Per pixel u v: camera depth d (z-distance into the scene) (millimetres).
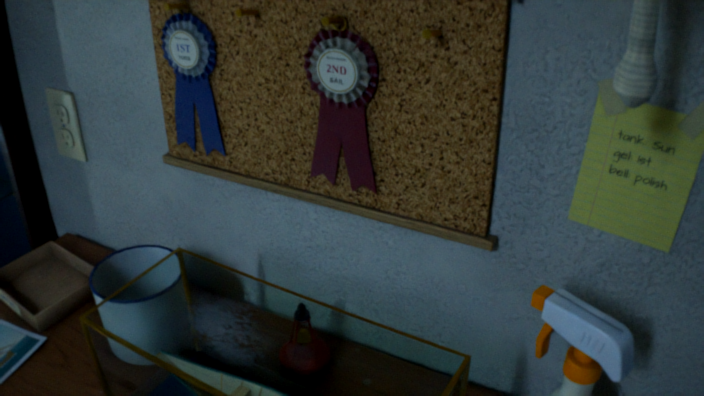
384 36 581
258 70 672
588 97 524
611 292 595
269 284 611
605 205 556
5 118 920
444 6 539
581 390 503
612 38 491
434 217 646
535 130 562
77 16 797
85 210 991
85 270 904
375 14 576
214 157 765
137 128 833
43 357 755
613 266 582
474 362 724
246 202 790
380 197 668
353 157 658
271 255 812
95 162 918
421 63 576
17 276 903
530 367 686
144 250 793
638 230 547
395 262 714
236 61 681
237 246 837
